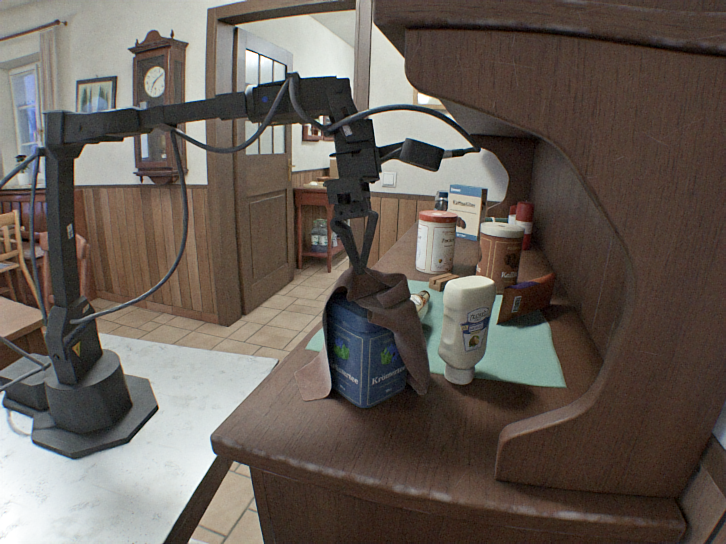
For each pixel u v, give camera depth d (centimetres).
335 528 43.7
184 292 270.0
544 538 35.9
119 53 228.0
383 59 187.7
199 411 56.8
